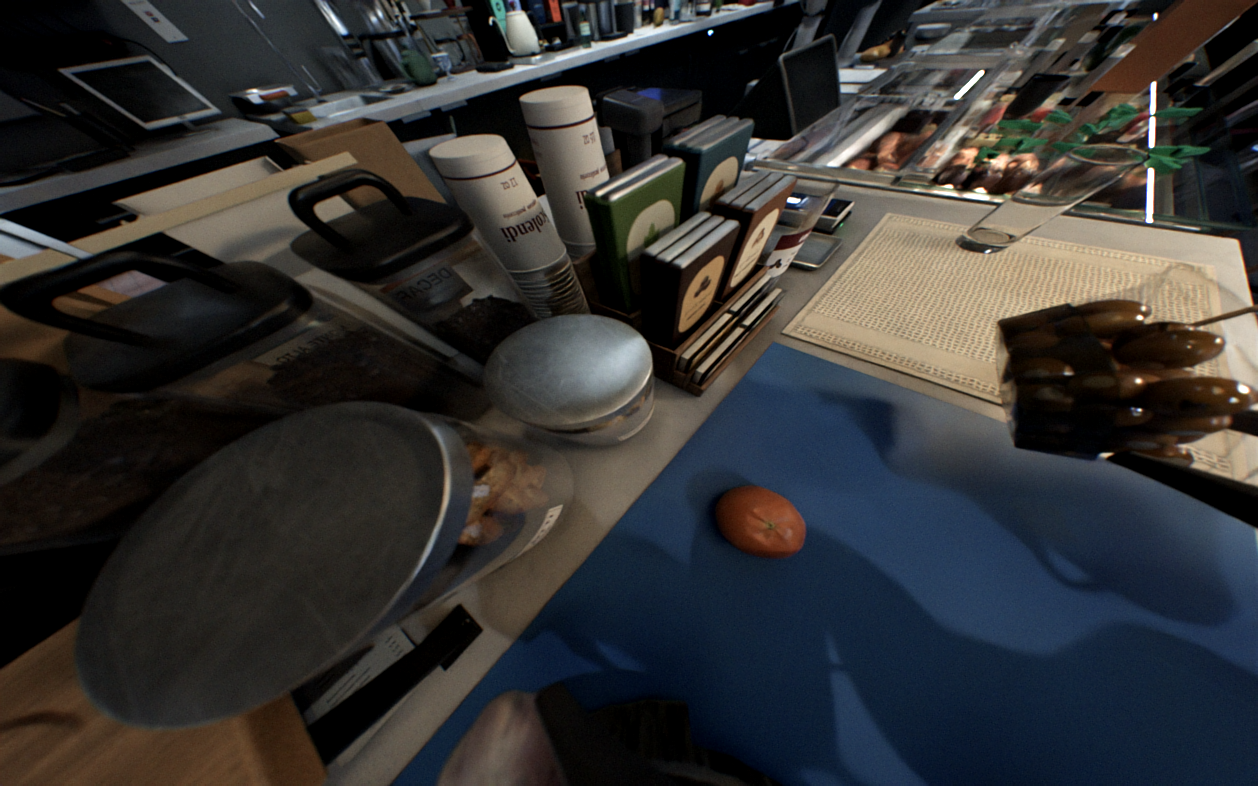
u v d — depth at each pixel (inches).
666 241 6.31
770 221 8.36
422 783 6.37
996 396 10.36
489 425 11.56
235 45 41.58
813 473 9.42
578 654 7.37
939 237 15.95
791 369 11.82
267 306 5.03
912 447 9.63
